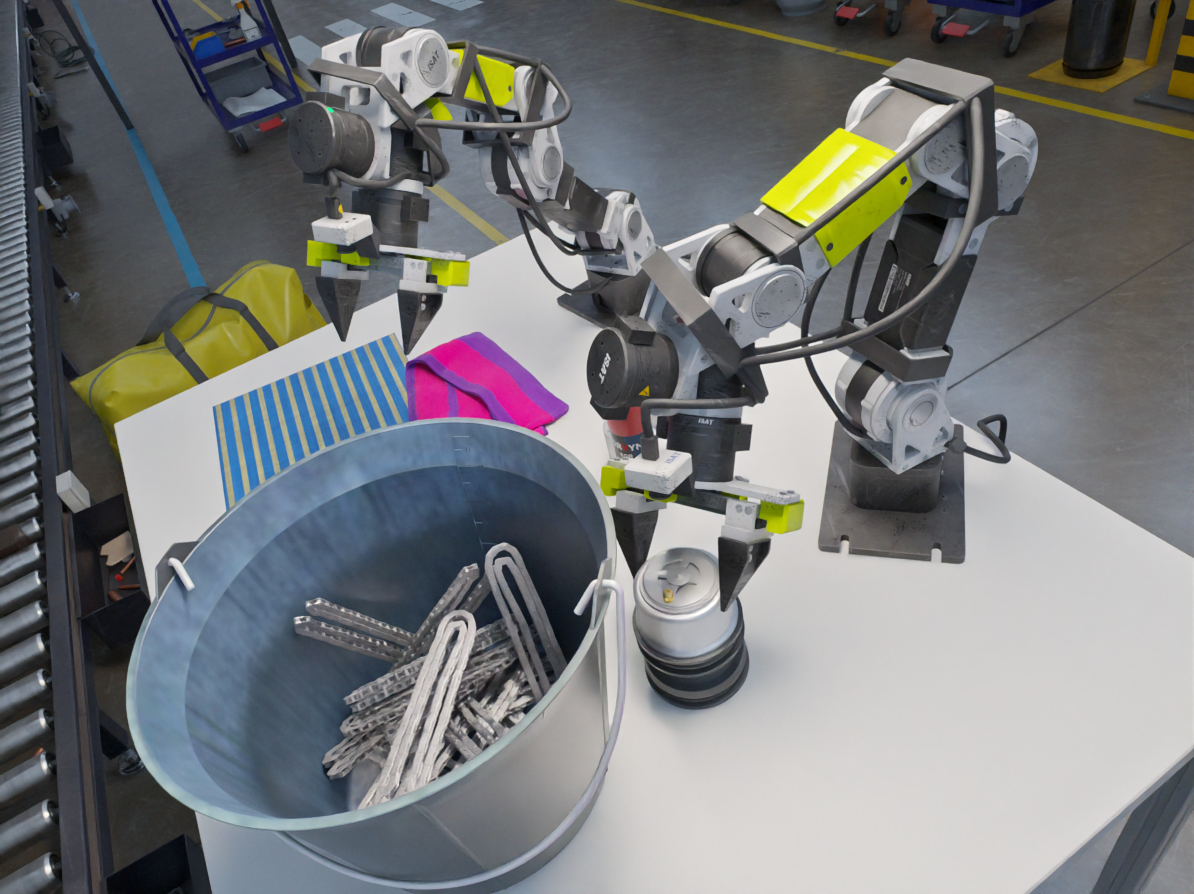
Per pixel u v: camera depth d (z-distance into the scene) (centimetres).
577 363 109.2
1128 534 73.7
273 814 53.9
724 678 68.4
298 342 127.7
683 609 62.9
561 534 64.5
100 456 274.9
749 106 382.1
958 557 74.3
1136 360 212.9
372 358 119.8
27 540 208.3
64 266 403.6
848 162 57.8
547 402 102.5
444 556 72.6
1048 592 71.0
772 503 60.1
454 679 66.2
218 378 124.5
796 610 74.7
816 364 99.4
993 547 75.5
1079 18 322.9
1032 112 323.3
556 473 61.4
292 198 410.1
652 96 415.4
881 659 69.5
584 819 63.7
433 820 47.6
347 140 68.0
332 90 72.2
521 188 88.5
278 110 470.4
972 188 52.0
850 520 79.8
